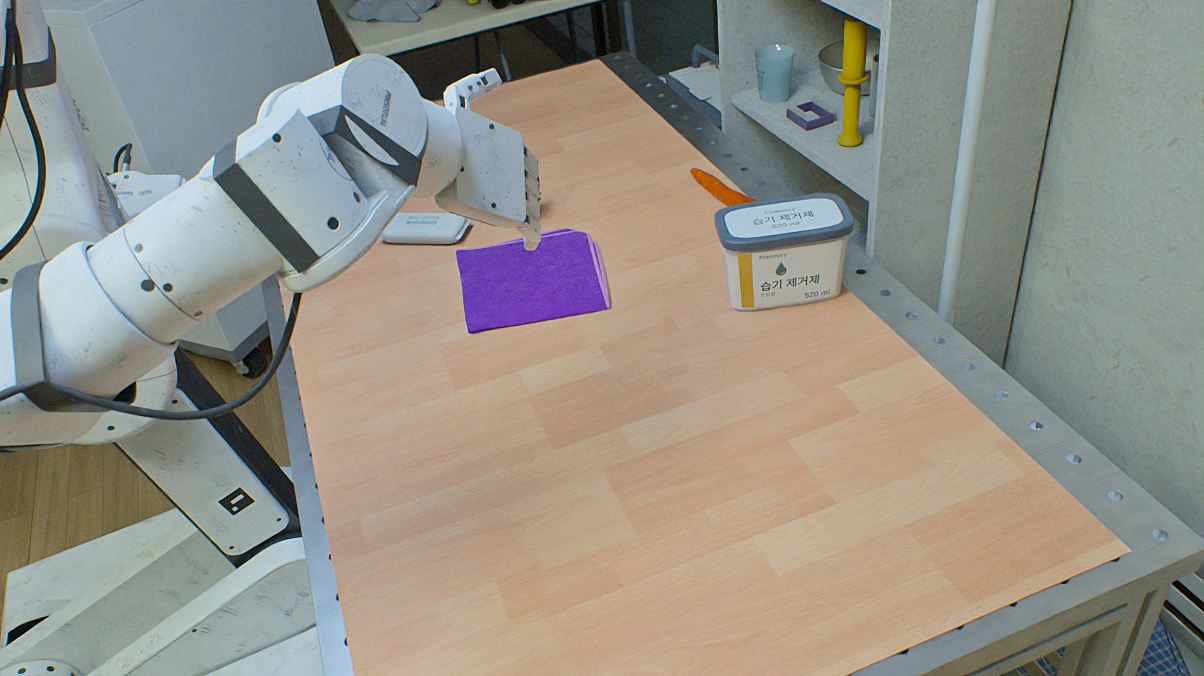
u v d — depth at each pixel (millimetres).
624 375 1048
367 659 798
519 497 923
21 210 896
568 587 832
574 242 1260
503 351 1107
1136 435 1560
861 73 1530
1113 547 799
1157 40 1293
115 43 1853
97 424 1007
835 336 1058
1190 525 1514
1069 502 841
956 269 1477
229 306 2237
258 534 1240
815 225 1055
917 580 796
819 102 1699
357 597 851
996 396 967
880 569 809
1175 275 1388
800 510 870
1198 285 1357
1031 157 1535
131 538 1478
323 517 935
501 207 777
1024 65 1424
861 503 868
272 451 2177
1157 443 1524
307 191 598
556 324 1136
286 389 1099
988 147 1486
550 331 1126
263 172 583
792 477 902
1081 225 1526
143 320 595
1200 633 1560
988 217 1572
